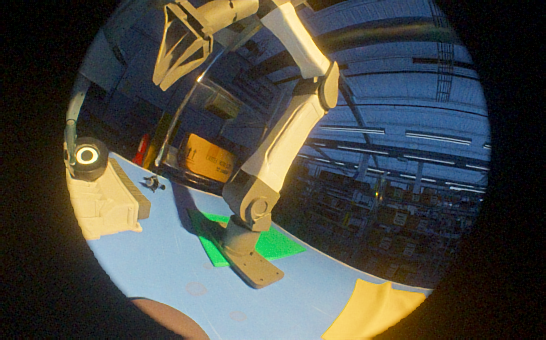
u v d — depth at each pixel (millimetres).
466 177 3418
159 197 268
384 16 1558
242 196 196
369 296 129
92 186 77
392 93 3473
